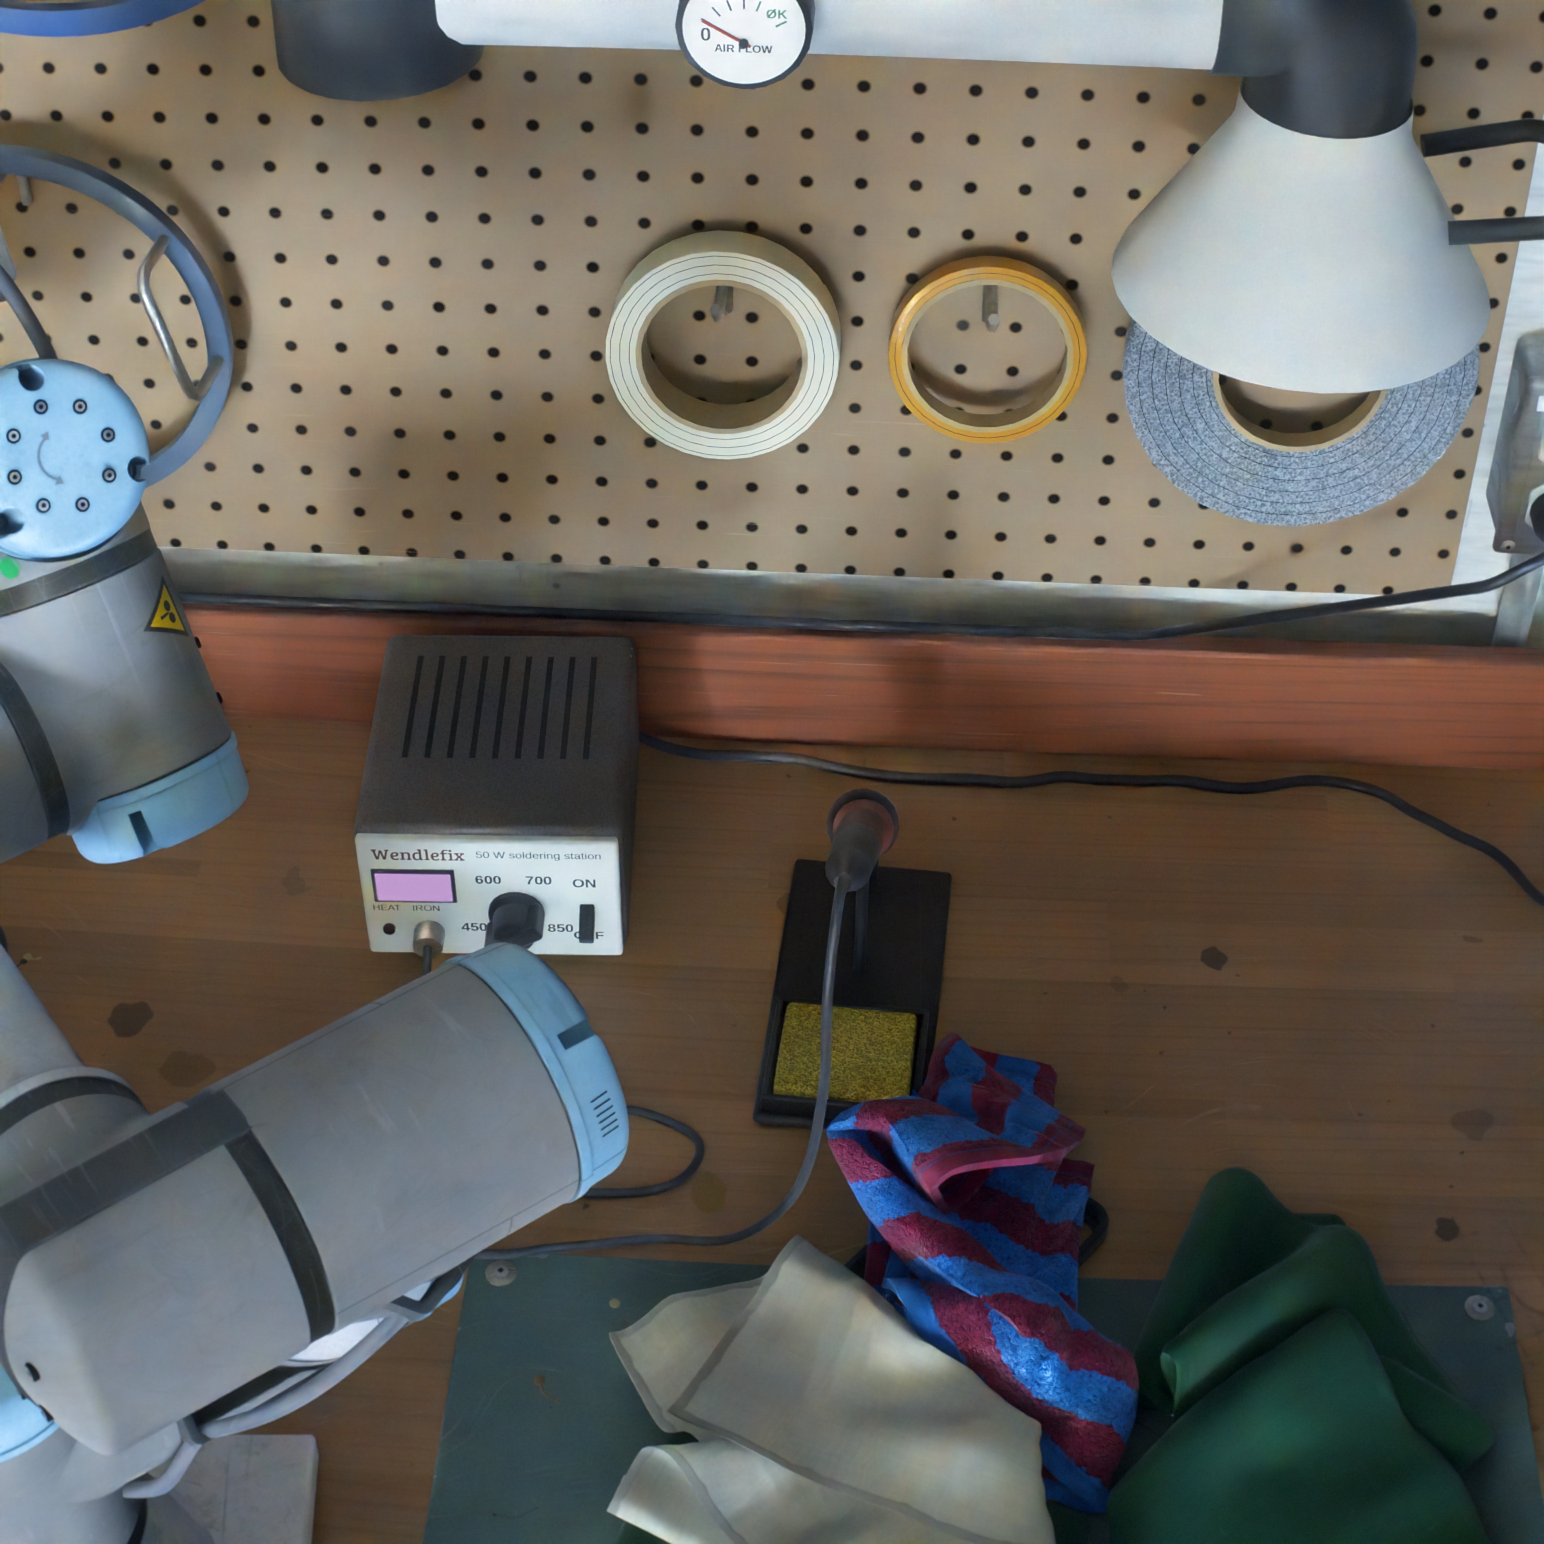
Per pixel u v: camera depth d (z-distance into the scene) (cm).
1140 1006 125.3
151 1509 92.0
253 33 117.7
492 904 123.5
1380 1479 102.2
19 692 81.5
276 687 139.1
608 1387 107.5
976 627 135.1
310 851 132.9
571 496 133.1
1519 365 125.9
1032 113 118.5
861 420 129.3
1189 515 131.9
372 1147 67.3
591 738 127.0
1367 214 101.5
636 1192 115.7
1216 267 103.2
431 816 122.6
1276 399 127.3
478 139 120.7
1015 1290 104.8
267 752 138.7
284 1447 102.8
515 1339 109.3
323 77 100.4
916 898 129.7
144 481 81.9
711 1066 122.1
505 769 125.2
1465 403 123.5
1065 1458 103.1
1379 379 102.3
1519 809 136.2
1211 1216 111.5
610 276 124.9
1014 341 126.1
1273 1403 103.5
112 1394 63.2
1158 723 137.6
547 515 133.9
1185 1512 100.3
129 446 81.4
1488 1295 111.3
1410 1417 105.0
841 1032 120.8
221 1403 87.2
